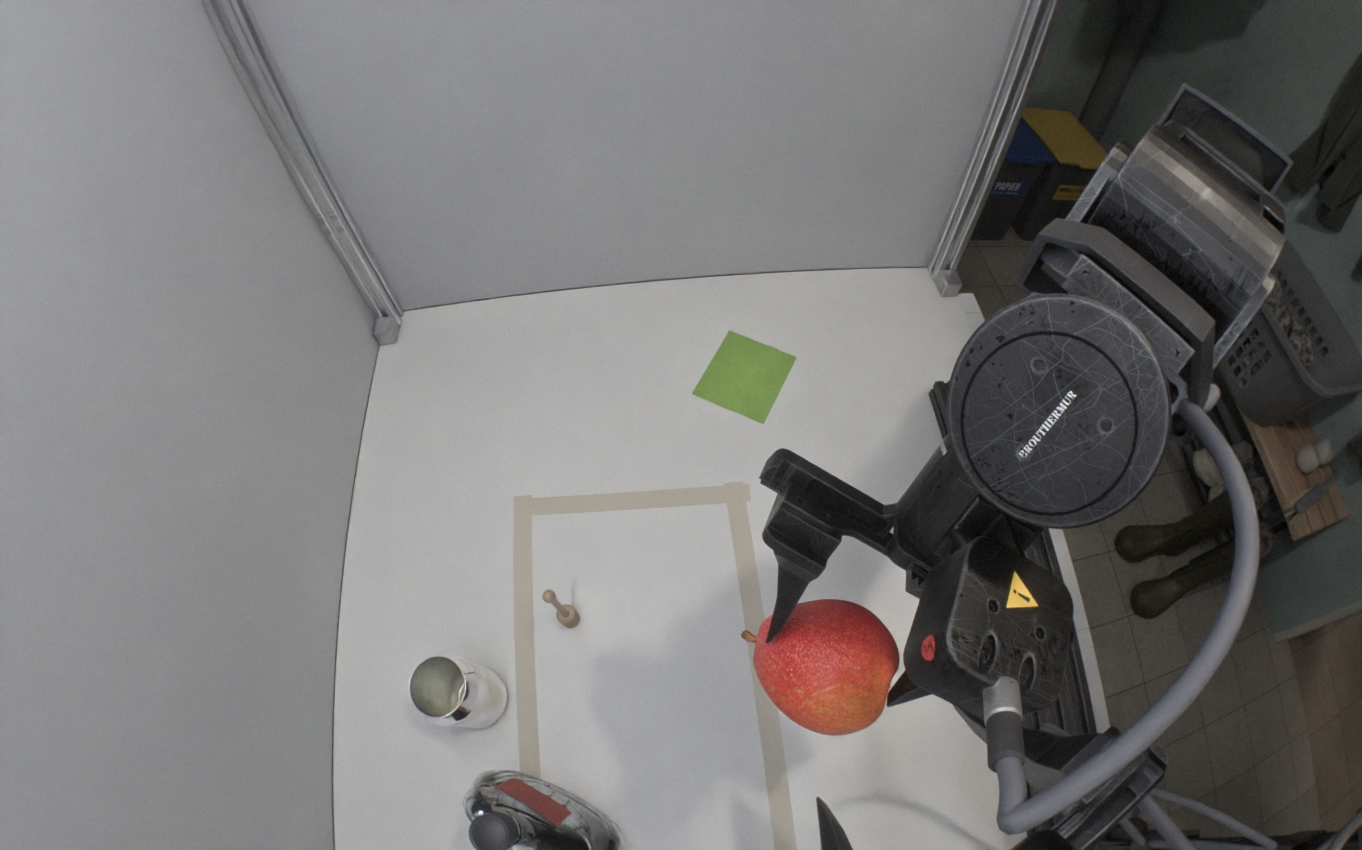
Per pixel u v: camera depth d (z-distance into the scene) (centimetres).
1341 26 68.5
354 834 49.8
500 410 73.4
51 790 19.8
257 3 39.4
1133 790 16.7
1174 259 14.9
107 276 30.4
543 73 53.3
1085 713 50.6
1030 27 46.0
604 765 54.1
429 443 71.5
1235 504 11.7
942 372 74.2
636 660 59.0
